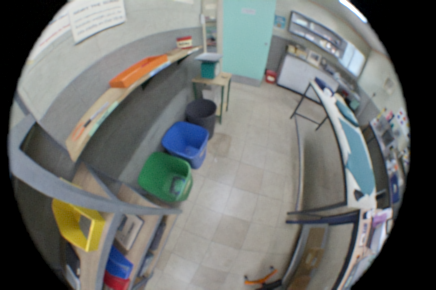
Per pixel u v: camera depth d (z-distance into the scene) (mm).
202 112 1362
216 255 750
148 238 476
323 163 1158
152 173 940
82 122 280
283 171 1169
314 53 1168
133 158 751
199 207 1023
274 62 2121
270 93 2020
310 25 753
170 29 551
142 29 371
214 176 1191
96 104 335
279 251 688
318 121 1617
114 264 299
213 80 1092
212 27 1883
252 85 2134
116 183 605
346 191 308
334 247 436
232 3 824
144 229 505
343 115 578
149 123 823
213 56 1016
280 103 1846
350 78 1004
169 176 1197
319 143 1345
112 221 228
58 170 198
